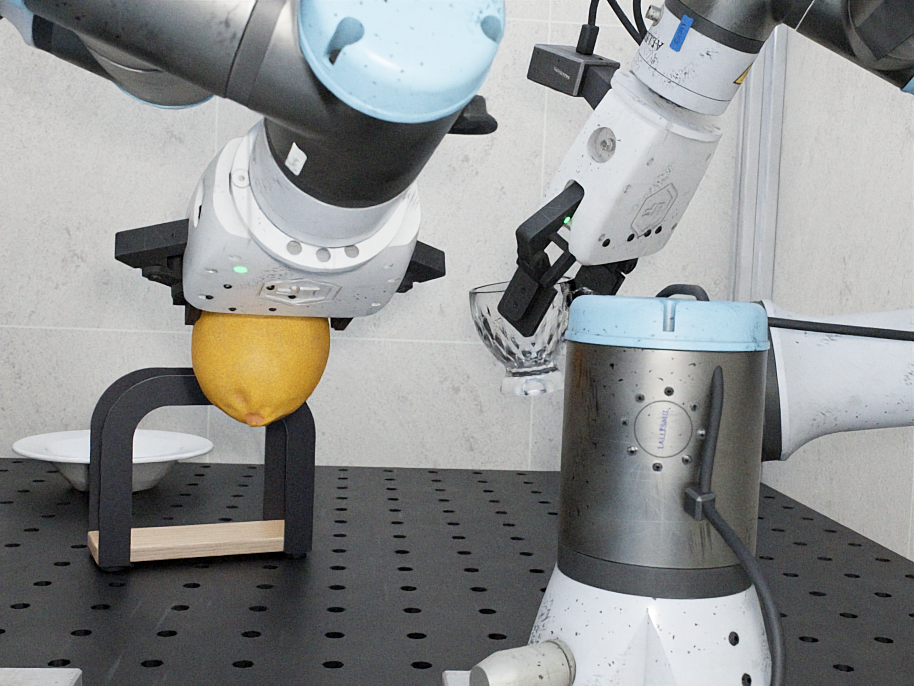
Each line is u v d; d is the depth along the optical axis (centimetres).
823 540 99.2
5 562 81.1
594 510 47.6
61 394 123.0
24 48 120.1
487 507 107.2
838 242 109.3
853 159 106.6
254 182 43.7
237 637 66.9
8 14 43.6
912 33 48.9
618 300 47.0
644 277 128.4
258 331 57.4
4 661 61.4
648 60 63.5
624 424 46.3
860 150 105.2
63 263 122.0
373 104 33.4
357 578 80.7
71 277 122.2
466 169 125.6
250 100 35.4
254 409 58.1
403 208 47.2
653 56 63.2
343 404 126.1
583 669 46.8
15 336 122.1
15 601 72.1
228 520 98.2
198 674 60.6
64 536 89.3
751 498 47.9
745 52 61.9
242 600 74.3
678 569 46.4
